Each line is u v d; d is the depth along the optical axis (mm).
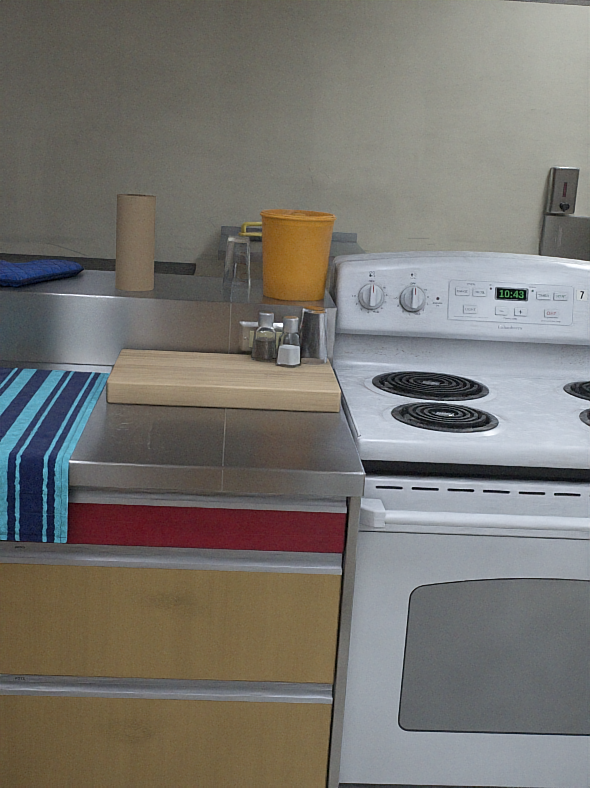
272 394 1970
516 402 2149
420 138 4806
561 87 4781
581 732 2034
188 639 1736
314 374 2092
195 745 1785
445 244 4931
